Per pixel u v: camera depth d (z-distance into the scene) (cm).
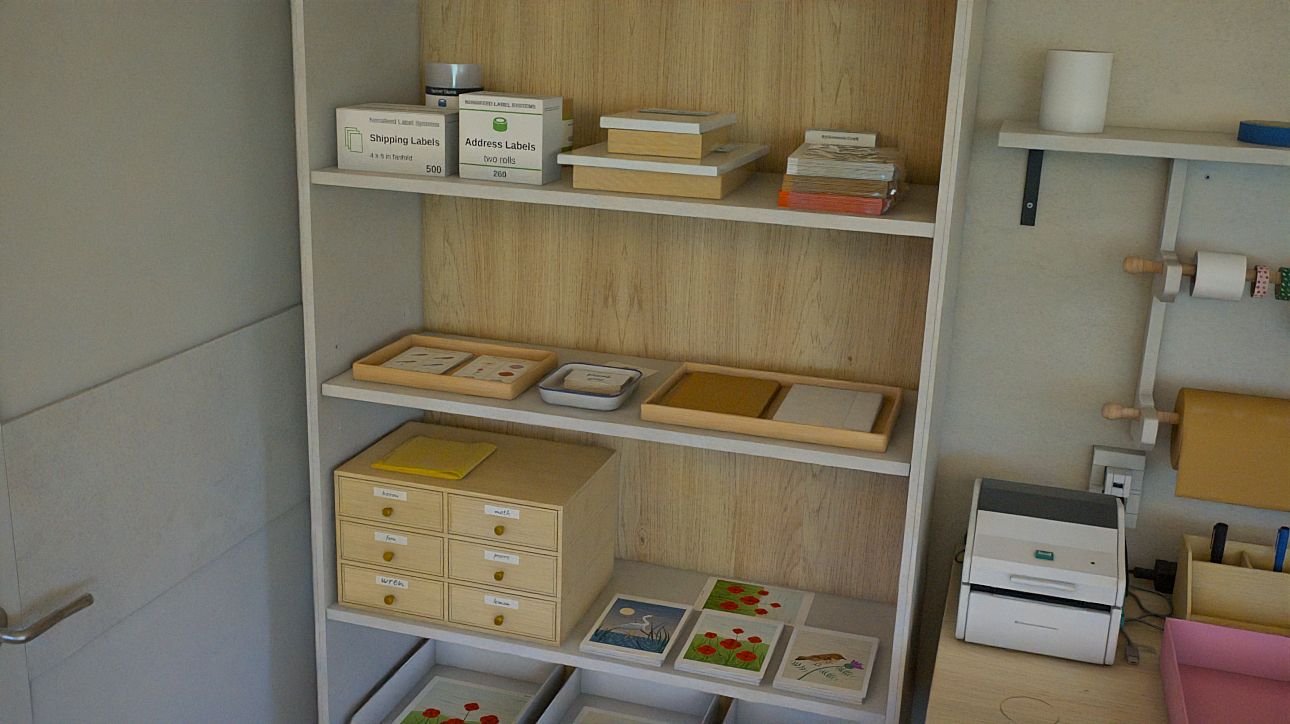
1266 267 167.6
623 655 185.4
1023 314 189.6
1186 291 180.5
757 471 207.0
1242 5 170.7
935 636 206.7
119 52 163.3
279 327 204.5
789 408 178.7
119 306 168.8
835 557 206.7
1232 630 161.6
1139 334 185.4
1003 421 194.5
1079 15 177.0
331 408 192.1
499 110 172.6
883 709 175.1
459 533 188.7
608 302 207.3
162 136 173.2
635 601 200.8
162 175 174.1
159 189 173.9
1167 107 176.6
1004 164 185.0
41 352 156.2
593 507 196.5
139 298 172.5
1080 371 189.2
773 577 210.9
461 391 185.4
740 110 192.9
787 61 188.9
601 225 204.3
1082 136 163.3
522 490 187.5
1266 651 160.9
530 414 179.0
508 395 183.2
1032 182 183.9
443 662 234.3
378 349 204.3
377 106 183.9
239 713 208.1
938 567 203.6
